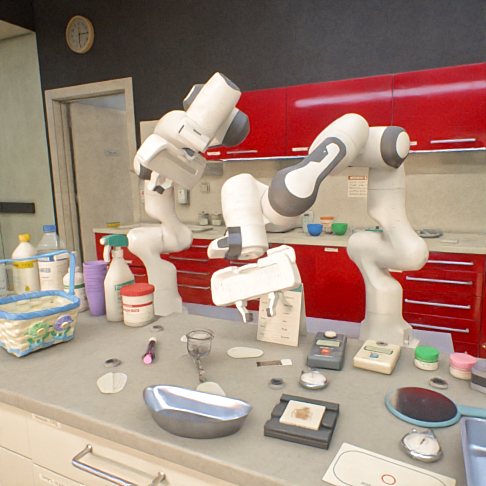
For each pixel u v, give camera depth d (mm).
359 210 2777
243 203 854
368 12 2570
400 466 537
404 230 1163
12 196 4362
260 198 899
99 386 763
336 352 834
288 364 838
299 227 2940
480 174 2433
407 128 2266
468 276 2066
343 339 901
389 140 1033
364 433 611
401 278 2211
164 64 3281
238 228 836
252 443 593
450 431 611
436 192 2552
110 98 4615
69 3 3611
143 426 639
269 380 761
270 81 2918
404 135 1044
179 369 829
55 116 3917
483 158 2413
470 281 2060
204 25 3075
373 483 508
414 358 828
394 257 1169
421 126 2234
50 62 3820
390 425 629
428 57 2464
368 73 2625
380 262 1213
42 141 4031
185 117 933
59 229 4107
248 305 2661
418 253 1137
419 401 680
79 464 657
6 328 918
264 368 827
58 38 3730
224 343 956
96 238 3169
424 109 2215
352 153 992
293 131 2554
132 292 1105
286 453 570
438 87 2170
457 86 2131
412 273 2182
